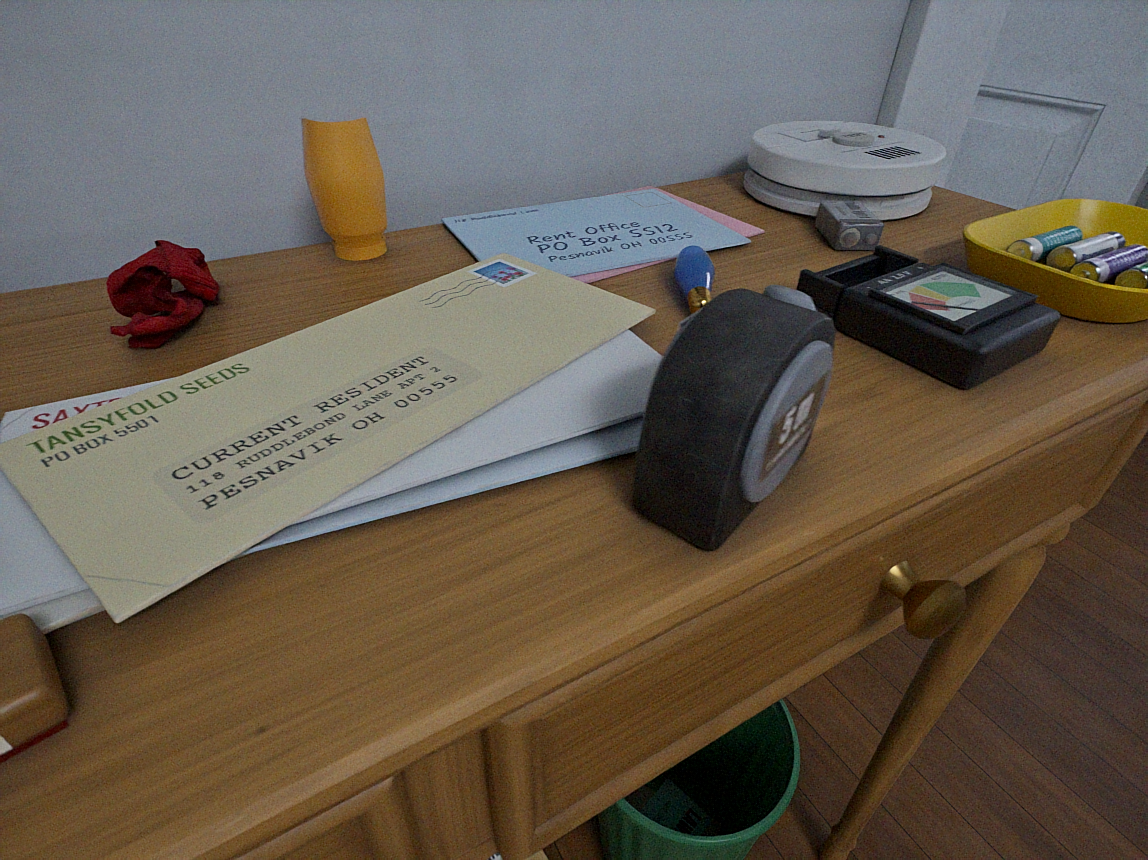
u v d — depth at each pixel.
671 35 0.478
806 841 0.875
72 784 0.148
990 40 0.619
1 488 0.211
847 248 0.405
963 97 0.643
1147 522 1.370
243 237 0.406
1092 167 1.316
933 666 0.592
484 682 0.169
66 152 0.345
